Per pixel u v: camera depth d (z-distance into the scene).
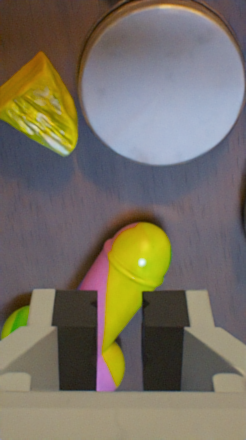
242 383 0.144
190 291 0.175
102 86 0.348
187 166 0.388
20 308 0.410
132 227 0.382
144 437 0.120
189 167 0.388
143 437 0.120
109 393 0.130
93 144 0.383
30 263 0.411
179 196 0.395
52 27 0.358
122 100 0.350
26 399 0.128
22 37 0.360
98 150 0.384
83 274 0.414
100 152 0.384
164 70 0.345
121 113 0.353
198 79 0.346
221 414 0.124
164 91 0.349
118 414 0.124
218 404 0.127
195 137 0.358
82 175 0.390
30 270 0.413
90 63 0.343
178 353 0.166
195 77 0.346
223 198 0.396
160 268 0.378
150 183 0.392
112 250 0.382
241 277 0.416
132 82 0.347
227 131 0.357
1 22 0.357
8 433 0.120
